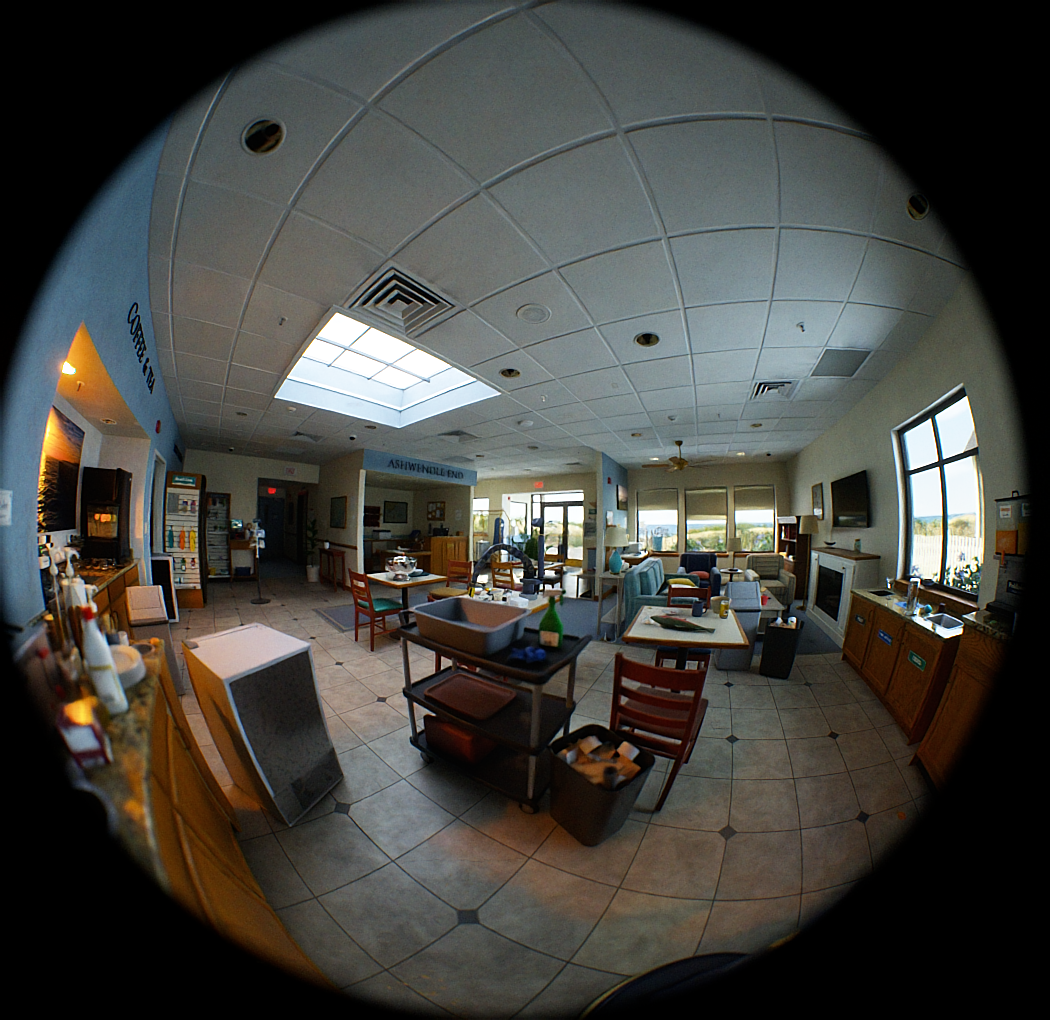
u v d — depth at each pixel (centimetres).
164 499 228.8
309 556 675.8
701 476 595.6
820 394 185.3
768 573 367.4
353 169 52.8
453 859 60.6
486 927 26.2
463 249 111.2
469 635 113.2
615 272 122.1
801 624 169.6
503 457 605.6
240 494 483.0
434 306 156.9
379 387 368.1
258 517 777.1
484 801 99.3
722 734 123.8
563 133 45.6
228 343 140.2
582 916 29.3
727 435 371.2
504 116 39.1
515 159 59.7
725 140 26.9
